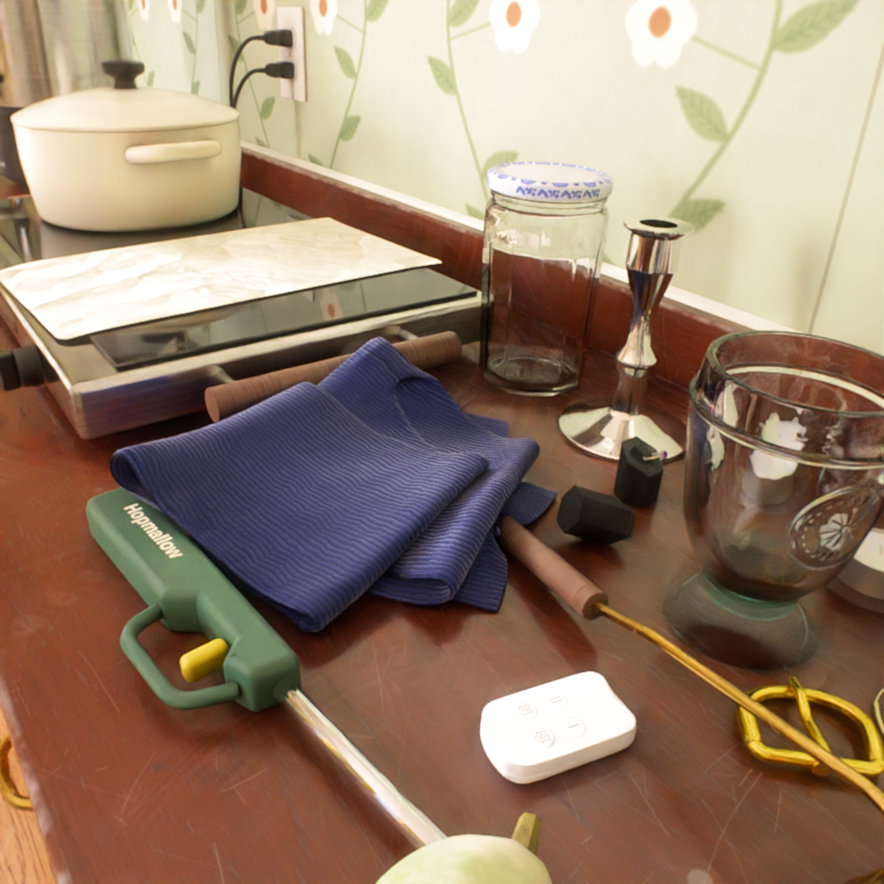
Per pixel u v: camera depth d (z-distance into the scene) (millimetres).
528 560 378
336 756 274
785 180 531
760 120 534
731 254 581
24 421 506
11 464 459
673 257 456
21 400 532
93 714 302
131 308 546
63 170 687
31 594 361
